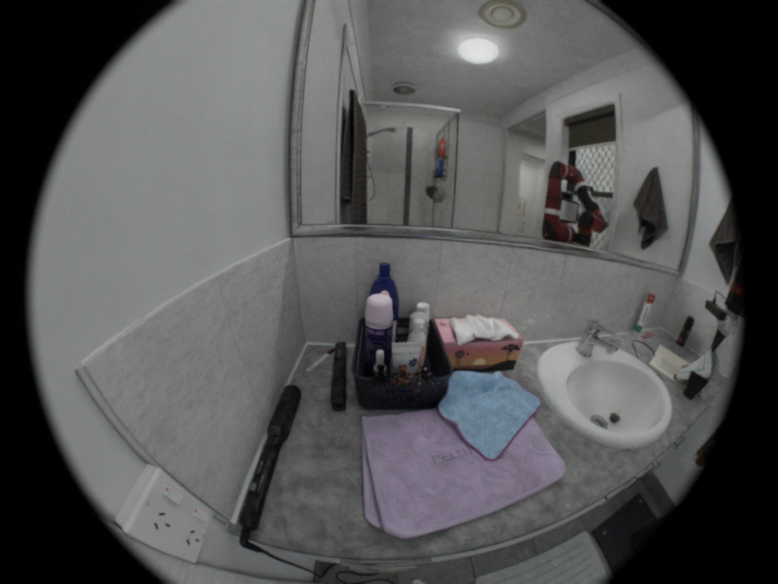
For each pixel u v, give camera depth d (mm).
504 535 186
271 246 404
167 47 74
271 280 405
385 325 408
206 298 223
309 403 428
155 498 85
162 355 150
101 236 86
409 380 374
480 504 230
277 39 244
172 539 77
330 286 563
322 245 522
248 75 217
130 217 112
